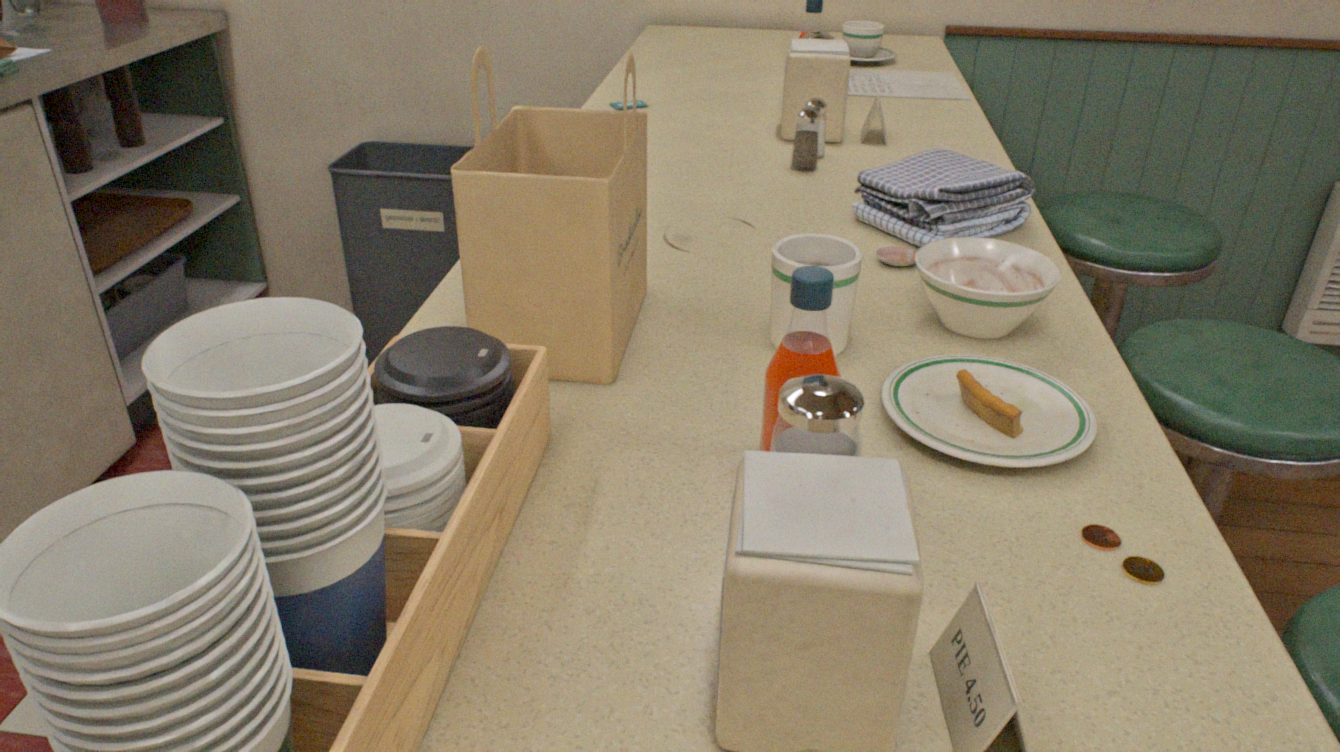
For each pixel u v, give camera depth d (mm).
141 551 410
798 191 1324
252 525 384
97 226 2448
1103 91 2305
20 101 1849
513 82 2484
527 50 2439
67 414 2071
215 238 2795
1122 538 693
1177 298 2532
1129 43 2246
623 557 668
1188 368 1400
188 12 2462
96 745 355
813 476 518
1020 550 680
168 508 407
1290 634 969
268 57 2537
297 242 2798
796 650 482
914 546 469
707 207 1265
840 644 476
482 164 870
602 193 779
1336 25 2174
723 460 770
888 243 1167
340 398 438
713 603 630
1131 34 2227
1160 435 810
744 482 512
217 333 477
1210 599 640
